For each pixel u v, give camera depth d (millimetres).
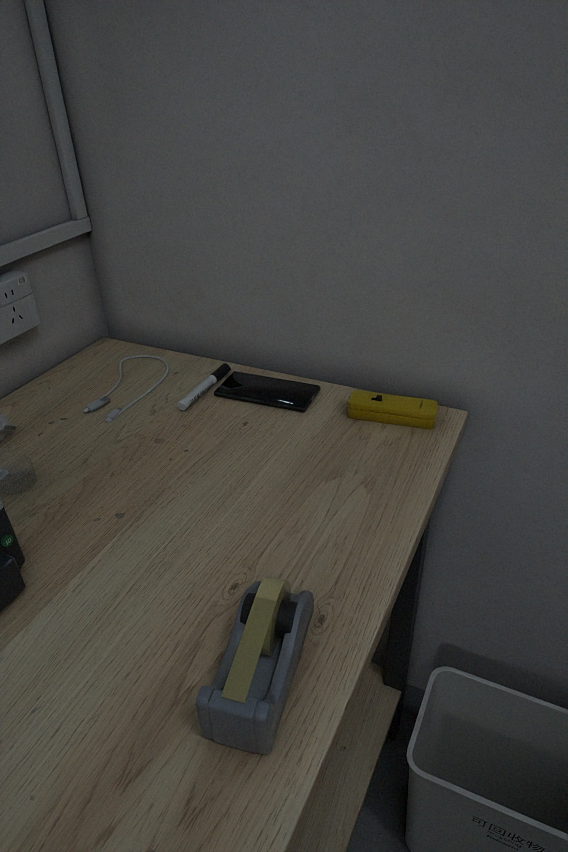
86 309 1069
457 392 865
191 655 527
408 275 805
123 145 901
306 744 455
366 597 574
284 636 493
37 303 964
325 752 450
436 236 760
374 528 654
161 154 880
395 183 749
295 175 803
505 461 889
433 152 709
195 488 726
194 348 1057
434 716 1113
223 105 797
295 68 729
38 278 955
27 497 724
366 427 824
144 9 775
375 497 698
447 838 996
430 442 788
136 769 444
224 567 615
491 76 641
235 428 835
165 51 793
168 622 558
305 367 967
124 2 782
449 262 770
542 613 1012
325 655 522
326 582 592
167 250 969
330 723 469
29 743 463
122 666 520
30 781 438
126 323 1102
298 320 925
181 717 478
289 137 779
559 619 1002
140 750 456
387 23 659
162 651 532
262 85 759
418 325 837
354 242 816
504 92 643
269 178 823
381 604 566
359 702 1169
